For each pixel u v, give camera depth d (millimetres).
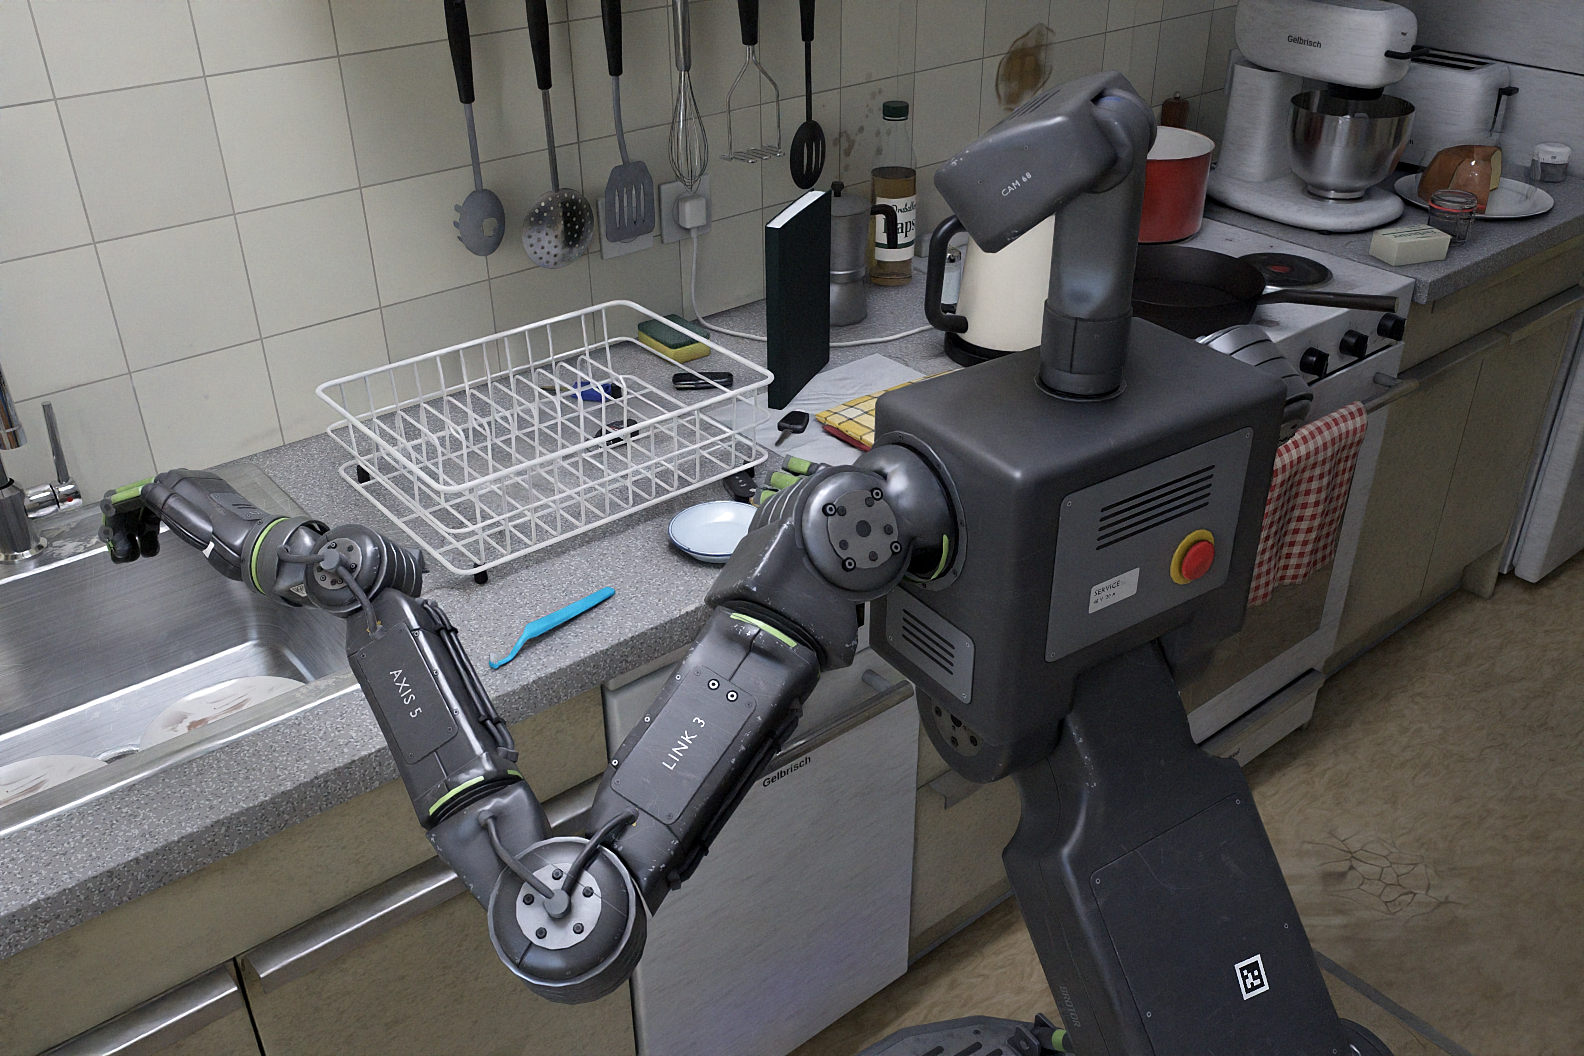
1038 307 1840
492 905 861
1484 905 2272
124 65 1434
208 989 1225
